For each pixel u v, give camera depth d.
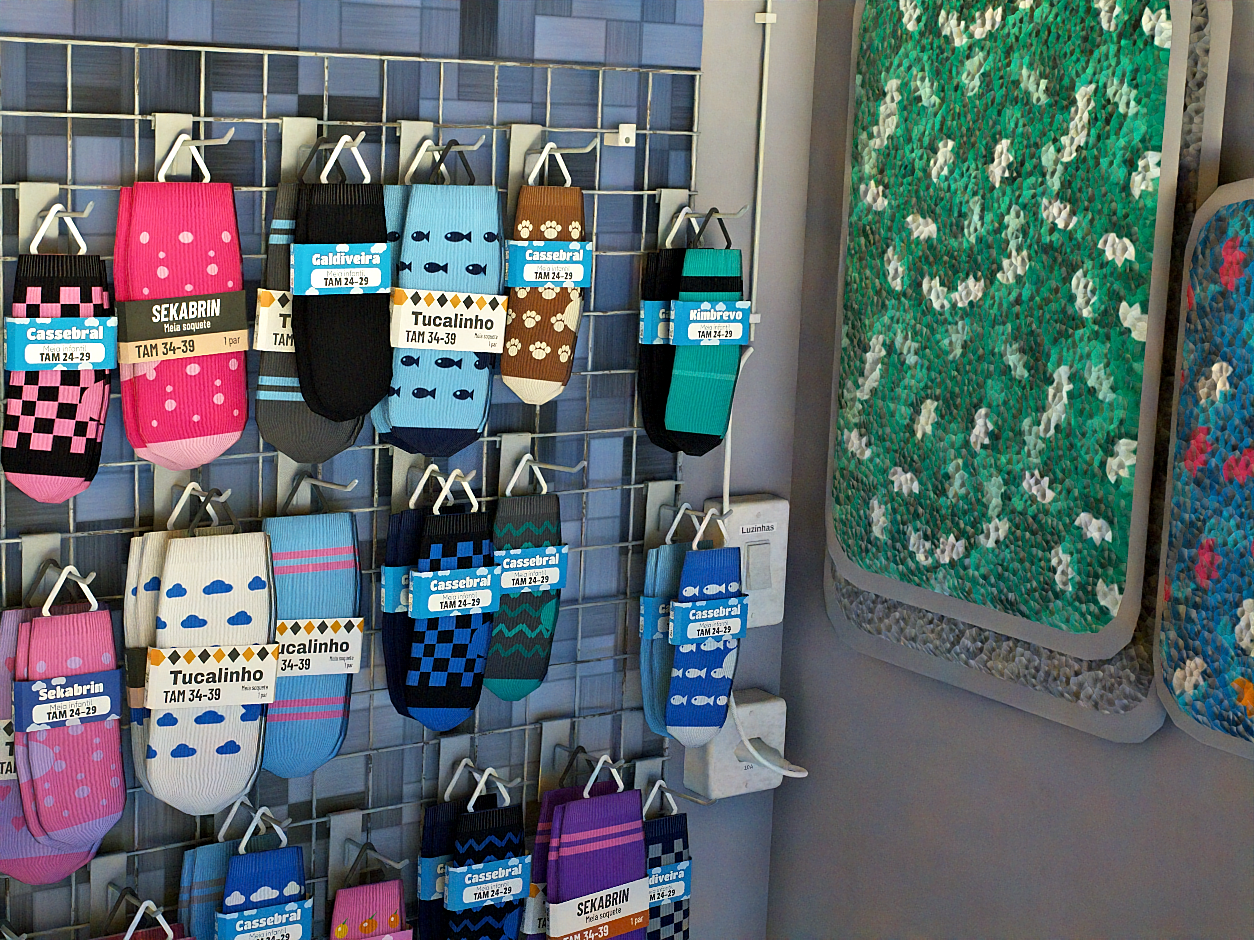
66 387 1.471
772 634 1.981
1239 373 1.459
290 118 1.581
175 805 1.536
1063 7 1.592
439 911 1.751
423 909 1.751
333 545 1.637
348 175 1.644
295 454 1.585
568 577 1.829
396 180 1.669
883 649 1.845
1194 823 1.601
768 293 1.909
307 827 1.722
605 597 1.856
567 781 1.866
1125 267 1.562
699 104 1.830
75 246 1.529
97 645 1.499
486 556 1.654
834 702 1.933
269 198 1.609
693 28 1.807
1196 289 1.484
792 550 1.967
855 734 1.912
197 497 1.617
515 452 1.747
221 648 1.532
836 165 1.881
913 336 1.751
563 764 1.831
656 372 1.787
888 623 1.831
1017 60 1.634
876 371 1.790
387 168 1.662
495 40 1.699
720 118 1.846
